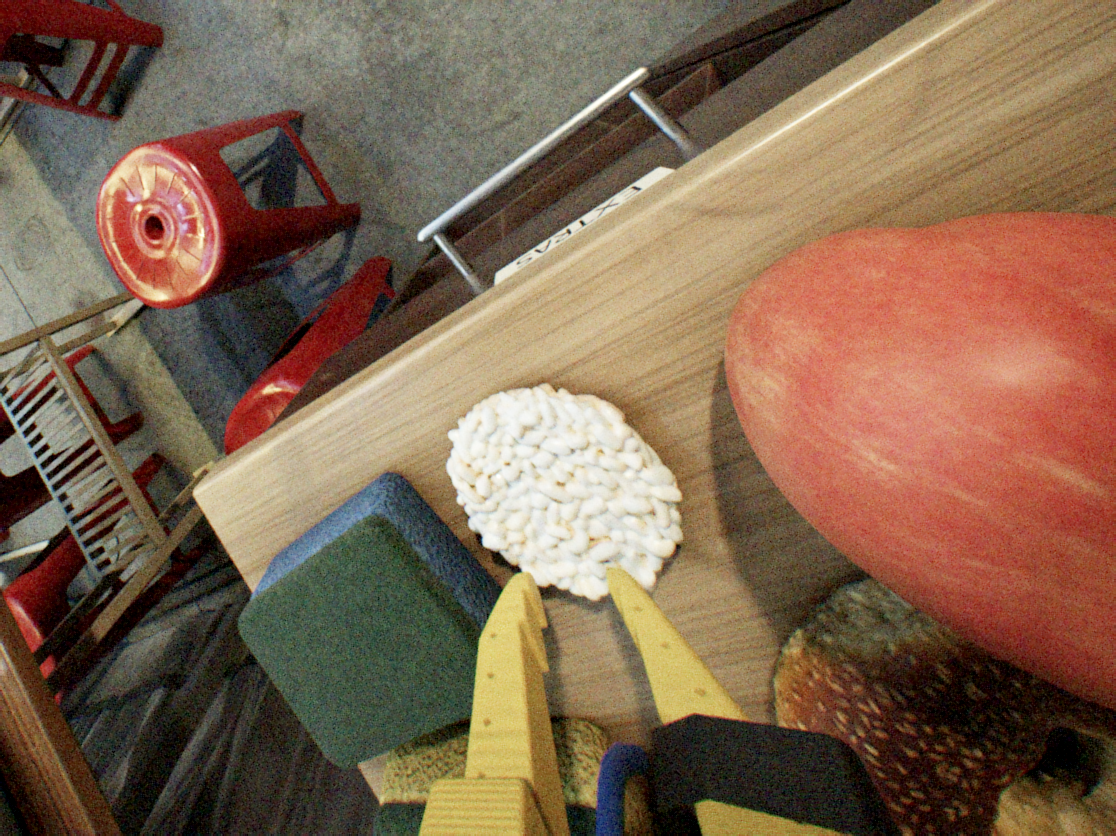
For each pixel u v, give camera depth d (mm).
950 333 72
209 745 1517
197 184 711
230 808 1507
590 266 146
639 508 134
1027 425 64
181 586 1470
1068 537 62
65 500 1041
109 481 1585
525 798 77
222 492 223
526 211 573
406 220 1047
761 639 138
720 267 133
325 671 168
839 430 79
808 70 169
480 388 165
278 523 211
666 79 627
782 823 69
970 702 102
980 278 74
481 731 97
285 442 204
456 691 147
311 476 200
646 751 155
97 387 1561
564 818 91
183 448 1421
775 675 131
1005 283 72
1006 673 101
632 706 155
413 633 151
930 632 109
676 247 136
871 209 118
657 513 134
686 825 83
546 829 79
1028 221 82
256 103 1180
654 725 153
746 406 101
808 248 102
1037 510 63
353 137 1079
